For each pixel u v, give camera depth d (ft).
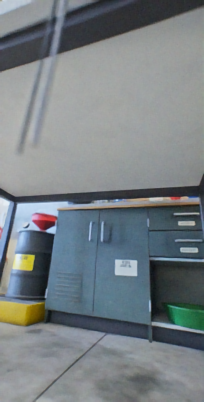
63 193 4.437
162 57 1.568
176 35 1.427
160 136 2.438
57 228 5.440
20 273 5.522
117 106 2.053
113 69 1.685
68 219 5.431
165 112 2.080
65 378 2.379
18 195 4.762
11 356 2.855
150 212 4.772
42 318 4.894
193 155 2.755
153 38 1.451
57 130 2.470
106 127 2.359
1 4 1.394
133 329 4.216
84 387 2.229
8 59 1.522
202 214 3.405
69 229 5.311
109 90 1.880
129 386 2.324
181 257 4.592
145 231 4.648
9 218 4.658
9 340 3.460
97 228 5.063
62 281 4.843
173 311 3.991
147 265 4.368
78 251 5.005
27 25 1.434
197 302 5.290
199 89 1.805
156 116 2.141
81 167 3.296
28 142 2.745
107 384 2.324
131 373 2.626
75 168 3.341
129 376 2.546
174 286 5.589
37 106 2.126
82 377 2.429
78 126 2.377
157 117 2.153
